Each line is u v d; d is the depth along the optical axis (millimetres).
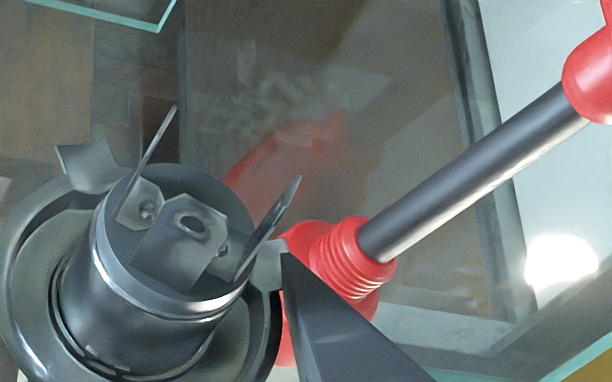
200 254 147
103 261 156
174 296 154
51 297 170
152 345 162
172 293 154
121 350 164
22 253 174
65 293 167
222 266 159
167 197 161
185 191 163
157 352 164
